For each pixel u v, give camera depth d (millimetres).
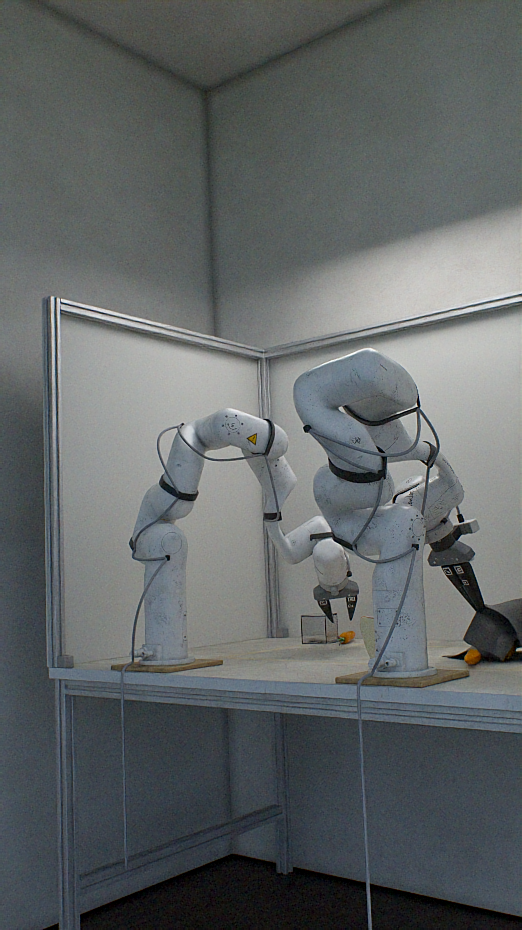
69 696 2186
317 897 2619
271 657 2218
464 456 2490
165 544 2063
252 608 2797
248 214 3133
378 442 1762
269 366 2933
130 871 2267
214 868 2908
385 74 2810
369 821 2691
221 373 2794
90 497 2347
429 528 1916
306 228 2970
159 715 2825
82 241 2777
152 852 2335
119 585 2393
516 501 2389
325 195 2929
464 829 2501
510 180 2527
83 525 2320
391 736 2661
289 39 2984
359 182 2848
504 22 2567
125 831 1936
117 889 2634
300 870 2856
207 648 2539
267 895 2651
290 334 2986
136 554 2159
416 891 2582
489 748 2469
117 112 2945
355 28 2892
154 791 2778
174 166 3128
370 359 1601
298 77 3028
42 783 2475
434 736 2574
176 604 2066
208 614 2643
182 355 2667
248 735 2999
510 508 2399
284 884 2727
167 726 2846
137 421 2501
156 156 3065
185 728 2904
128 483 2453
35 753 2467
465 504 2480
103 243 2842
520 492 2384
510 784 2426
